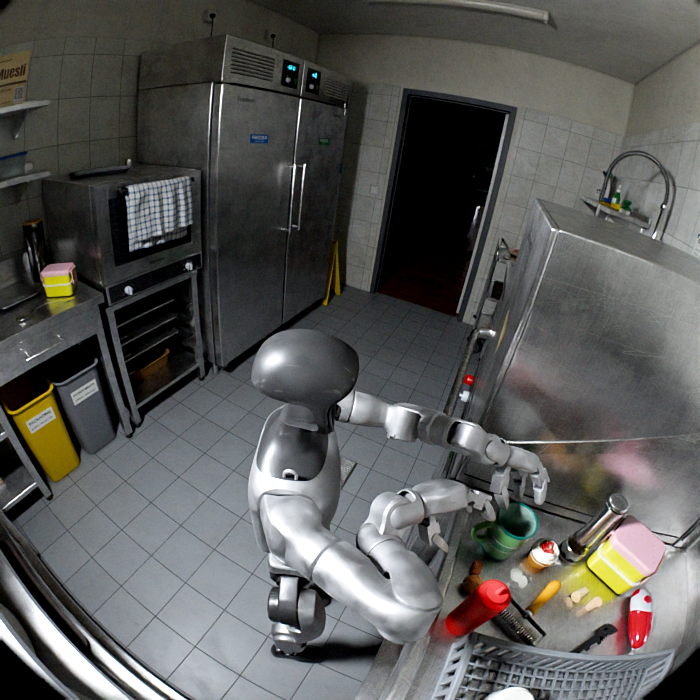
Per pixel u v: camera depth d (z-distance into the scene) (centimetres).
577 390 60.2
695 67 92.9
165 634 93.5
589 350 56.5
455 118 1058.6
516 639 47.1
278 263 243.2
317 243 285.7
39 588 54.9
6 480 111.0
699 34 69.0
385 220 345.6
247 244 205.1
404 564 38.0
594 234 56.4
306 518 41.9
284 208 227.0
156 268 158.7
